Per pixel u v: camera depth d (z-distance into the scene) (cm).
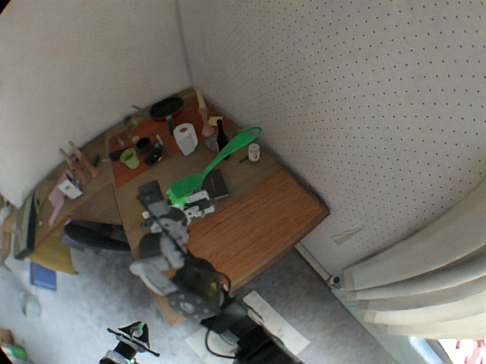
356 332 91.2
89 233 60.7
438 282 22.8
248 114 94.3
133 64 95.4
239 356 20.4
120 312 100.1
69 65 61.9
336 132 54.1
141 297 110.5
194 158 93.0
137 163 89.9
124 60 88.8
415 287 30.2
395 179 42.5
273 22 45.6
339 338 90.8
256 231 71.0
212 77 103.5
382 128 39.2
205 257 65.2
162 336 93.8
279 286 119.1
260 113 84.7
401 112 32.0
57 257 92.5
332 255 95.9
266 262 64.1
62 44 47.9
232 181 84.6
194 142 95.3
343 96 44.4
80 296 99.9
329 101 49.6
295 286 118.5
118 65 88.4
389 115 35.4
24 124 55.3
